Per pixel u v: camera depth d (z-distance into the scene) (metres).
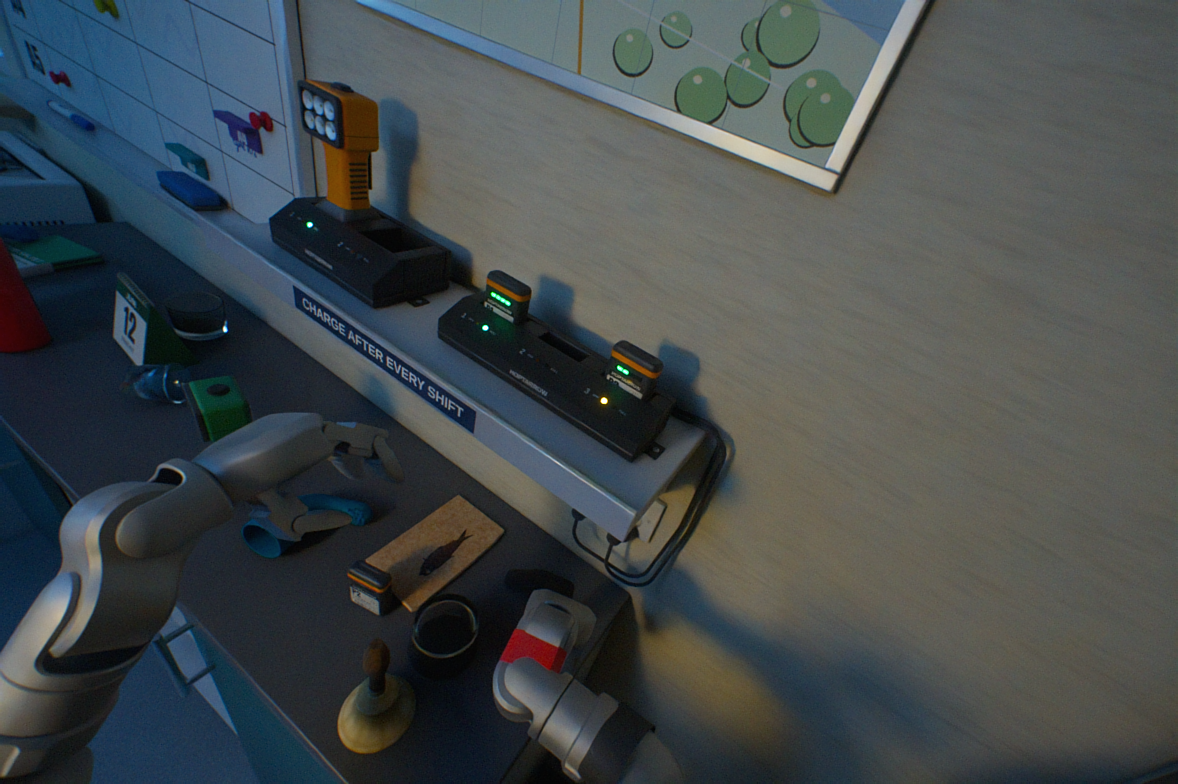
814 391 0.512
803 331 0.493
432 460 0.897
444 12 0.547
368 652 0.479
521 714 0.425
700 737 0.858
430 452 0.911
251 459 0.351
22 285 0.801
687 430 0.572
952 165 0.385
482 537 0.787
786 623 0.655
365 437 0.426
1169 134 0.326
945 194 0.394
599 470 0.476
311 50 0.685
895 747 0.644
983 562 0.492
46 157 1.321
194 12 0.754
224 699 0.839
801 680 0.682
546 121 0.545
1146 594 0.434
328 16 0.645
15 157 1.233
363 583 0.619
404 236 0.662
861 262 0.443
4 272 0.771
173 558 0.319
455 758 0.554
